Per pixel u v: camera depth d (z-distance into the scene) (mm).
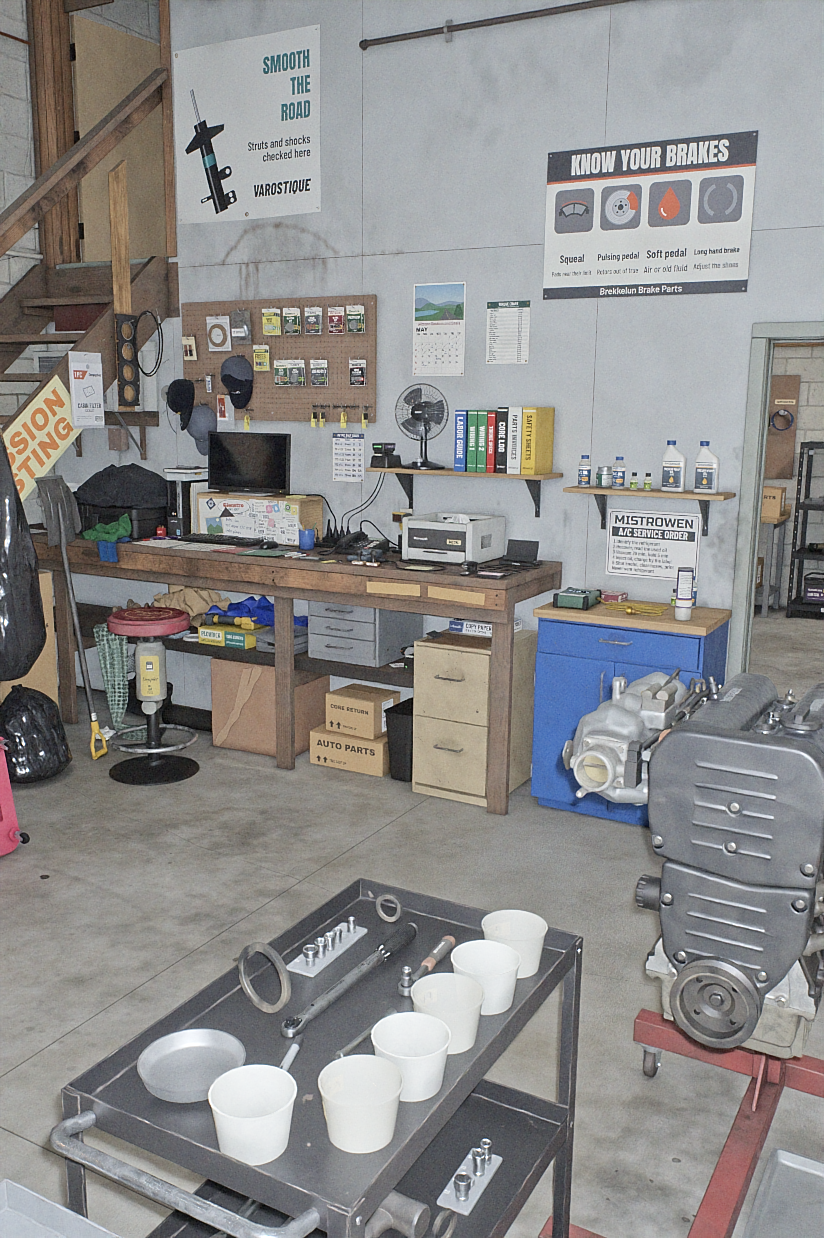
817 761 1740
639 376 4674
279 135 5330
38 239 6209
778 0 4162
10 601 4782
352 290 5293
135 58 6363
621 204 4581
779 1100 2800
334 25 5097
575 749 2060
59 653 5917
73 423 5270
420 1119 1456
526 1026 3119
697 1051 2787
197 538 5516
